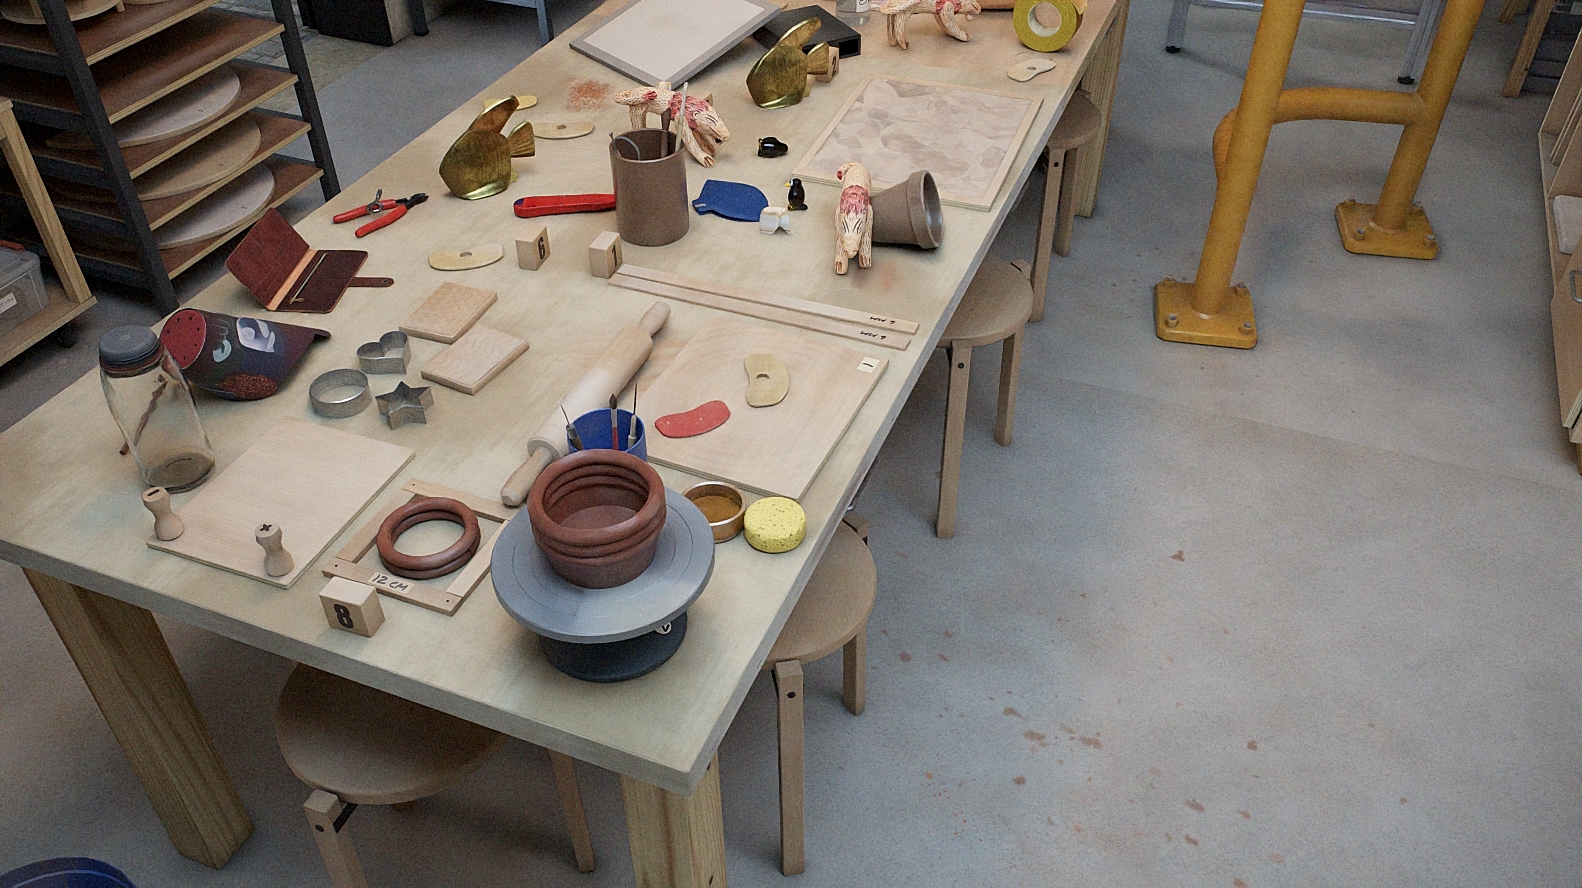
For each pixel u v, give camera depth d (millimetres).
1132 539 2531
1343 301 3187
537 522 1167
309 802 1533
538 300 1792
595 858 1985
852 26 2565
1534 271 3290
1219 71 4268
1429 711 2199
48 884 1726
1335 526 2557
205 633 2350
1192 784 2085
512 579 1218
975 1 2471
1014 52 2459
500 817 2043
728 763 2120
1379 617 2367
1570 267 2875
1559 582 2435
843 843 2003
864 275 1839
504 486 1435
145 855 1995
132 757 1828
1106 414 2840
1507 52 4366
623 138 1802
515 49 4443
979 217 1967
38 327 2896
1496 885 1945
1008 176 2069
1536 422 2811
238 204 3299
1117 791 2075
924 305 1778
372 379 1650
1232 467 2698
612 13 2512
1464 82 4183
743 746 2147
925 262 1866
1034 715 2195
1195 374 2955
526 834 2018
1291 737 2158
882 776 2099
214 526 1424
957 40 2507
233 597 1351
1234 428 2800
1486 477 2670
